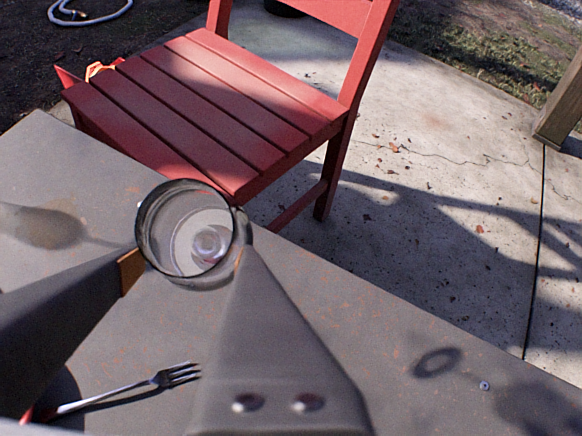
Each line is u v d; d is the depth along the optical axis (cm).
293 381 6.4
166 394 31.3
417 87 172.9
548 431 32.8
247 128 74.5
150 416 29.9
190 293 37.2
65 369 30.8
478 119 165.9
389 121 153.5
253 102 78.0
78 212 40.6
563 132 156.1
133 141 67.2
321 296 39.0
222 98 77.5
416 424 32.5
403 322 38.5
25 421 25.5
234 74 83.1
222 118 73.8
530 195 141.3
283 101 79.5
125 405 30.1
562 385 36.0
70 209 40.6
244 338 8.0
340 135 89.1
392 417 32.7
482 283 113.5
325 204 111.1
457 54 205.1
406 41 201.9
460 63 198.5
